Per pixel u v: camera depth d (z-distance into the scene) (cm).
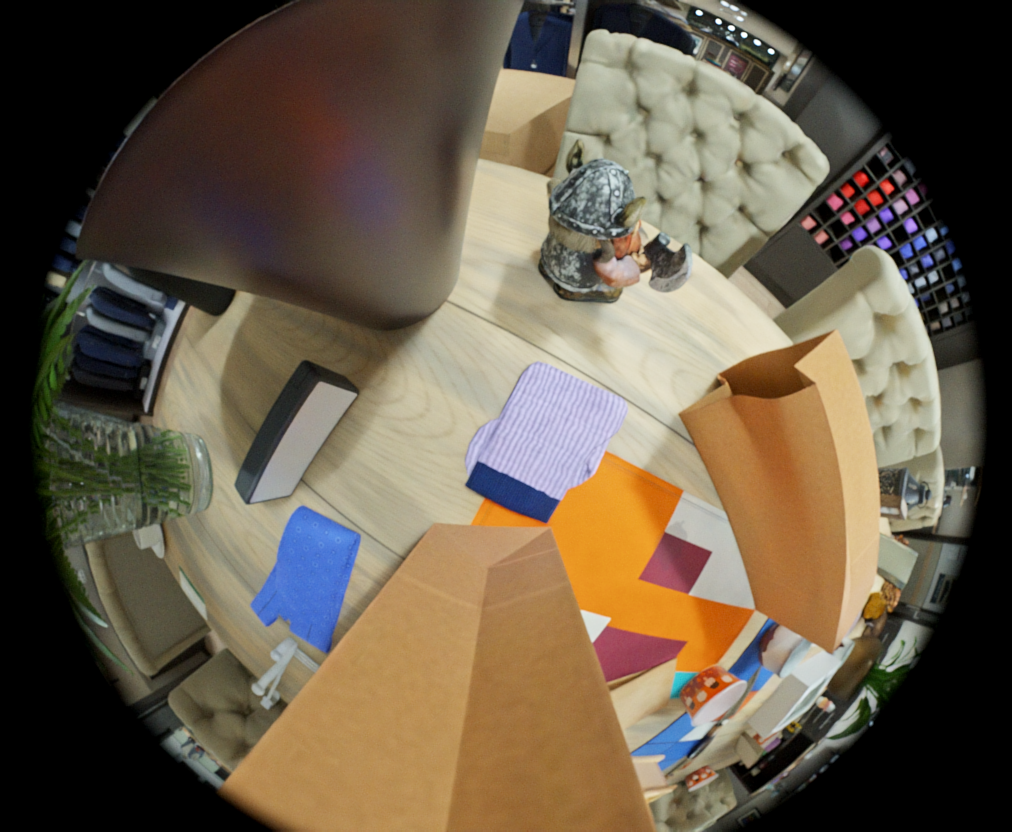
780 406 11.7
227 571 23.0
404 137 5.8
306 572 20.7
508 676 7.5
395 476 24.5
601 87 22.5
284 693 20.4
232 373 25.9
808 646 13.3
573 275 21.0
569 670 6.9
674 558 23.3
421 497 24.3
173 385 26.0
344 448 24.8
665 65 12.4
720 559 23.1
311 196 5.8
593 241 16.5
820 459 9.7
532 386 24.4
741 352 25.6
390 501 24.3
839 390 10.3
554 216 16.0
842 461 10.7
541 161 92.3
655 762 16.6
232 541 23.6
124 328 53.2
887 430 18.0
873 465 8.5
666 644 22.1
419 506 24.3
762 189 24.2
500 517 24.0
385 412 25.1
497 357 25.6
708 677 19.1
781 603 16.1
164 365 107.0
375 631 8.3
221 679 16.1
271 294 11.0
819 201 37.3
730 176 27.3
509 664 8.3
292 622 20.4
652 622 22.5
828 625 8.0
